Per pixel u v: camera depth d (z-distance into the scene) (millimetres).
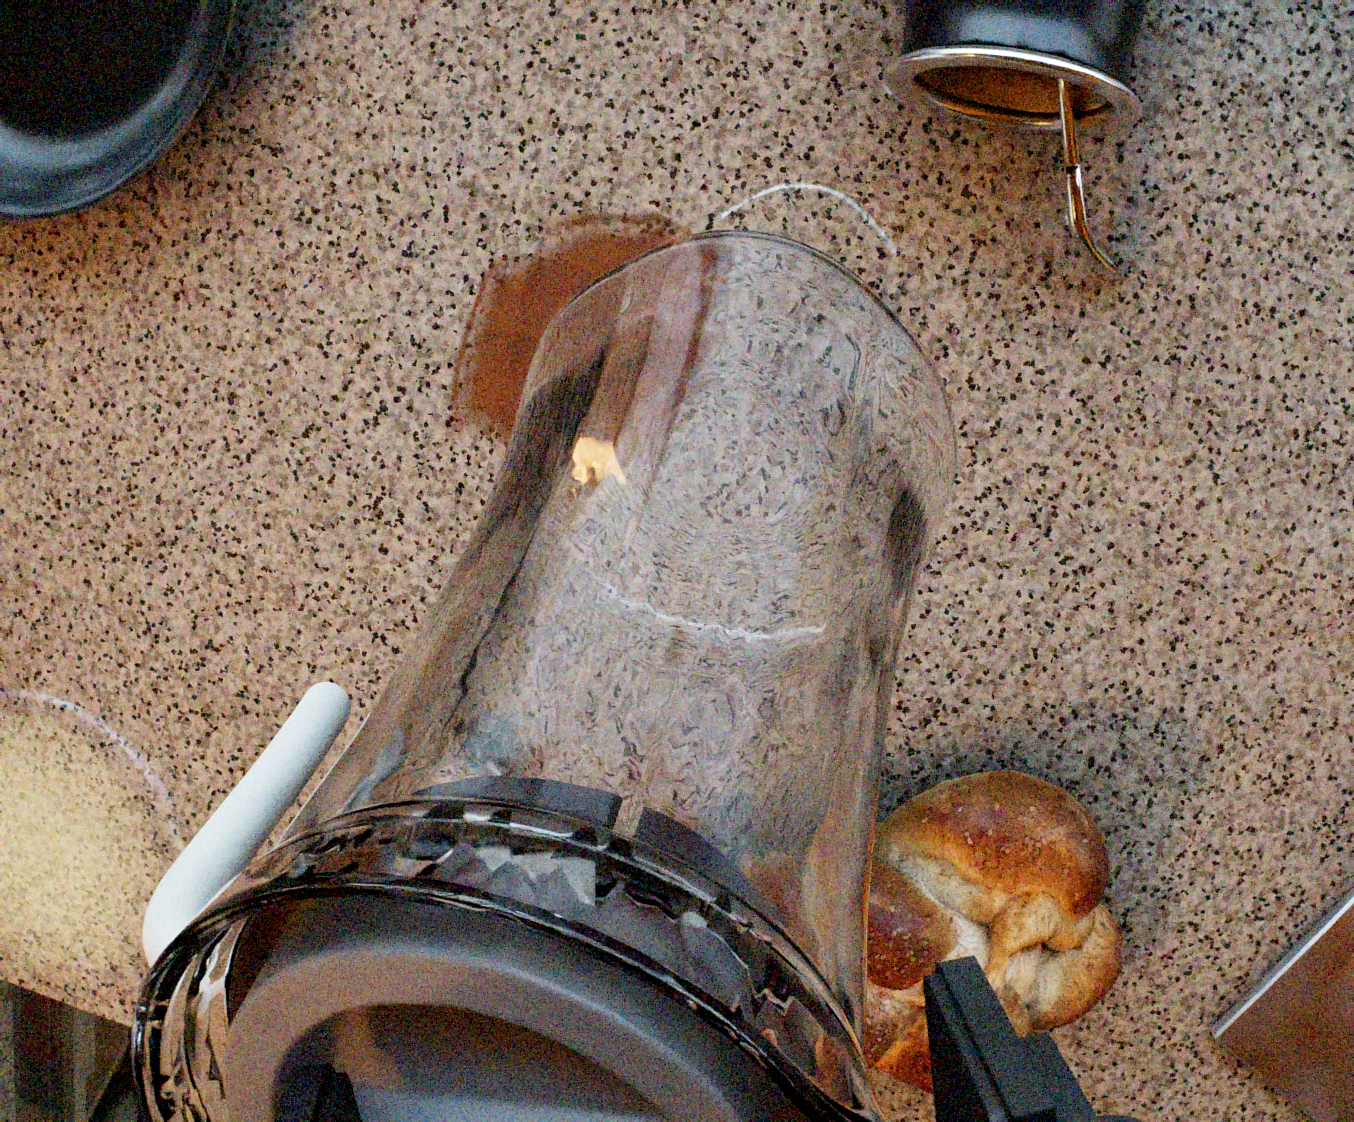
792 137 580
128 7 592
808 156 581
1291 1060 650
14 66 606
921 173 578
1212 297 575
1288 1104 668
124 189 579
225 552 658
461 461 633
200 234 620
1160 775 631
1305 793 625
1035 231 578
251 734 681
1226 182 562
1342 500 589
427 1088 194
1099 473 600
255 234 617
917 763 643
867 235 587
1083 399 593
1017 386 595
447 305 615
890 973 590
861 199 583
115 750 693
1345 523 592
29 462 659
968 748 639
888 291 592
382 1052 193
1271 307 573
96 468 655
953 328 592
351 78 595
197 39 590
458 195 603
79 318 637
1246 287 572
